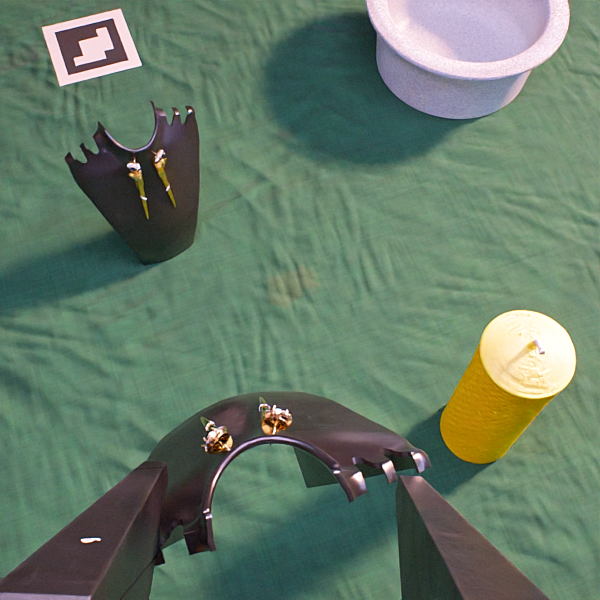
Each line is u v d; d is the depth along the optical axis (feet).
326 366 2.099
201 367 2.089
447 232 2.297
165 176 1.984
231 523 1.908
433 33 2.619
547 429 2.035
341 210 2.323
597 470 1.990
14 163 2.370
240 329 2.141
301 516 1.920
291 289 2.200
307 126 2.460
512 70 2.257
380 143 2.438
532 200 2.355
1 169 2.359
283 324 2.151
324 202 2.334
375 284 2.214
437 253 2.265
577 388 2.088
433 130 2.465
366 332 2.147
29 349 2.100
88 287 2.188
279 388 2.068
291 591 1.842
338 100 2.511
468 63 2.265
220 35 2.624
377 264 2.243
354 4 2.703
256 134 2.441
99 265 2.220
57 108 2.468
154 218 2.054
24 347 2.102
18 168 2.362
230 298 2.183
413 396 2.067
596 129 2.483
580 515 1.938
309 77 2.551
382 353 2.120
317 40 2.624
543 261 2.261
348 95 2.521
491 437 1.820
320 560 1.875
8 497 1.923
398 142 2.441
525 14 2.529
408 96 2.470
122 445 1.989
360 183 2.368
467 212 2.331
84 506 1.918
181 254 2.242
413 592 0.689
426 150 2.430
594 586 1.863
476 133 2.464
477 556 0.593
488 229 2.306
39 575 0.514
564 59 2.613
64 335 2.121
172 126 1.961
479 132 2.466
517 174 2.397
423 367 2.104
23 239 2.252
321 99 2.511
